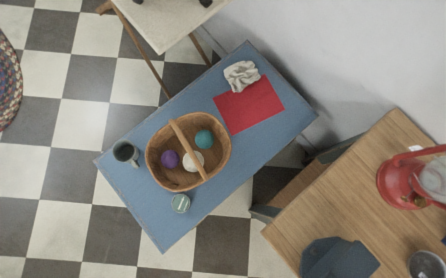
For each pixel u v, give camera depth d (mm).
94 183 1537
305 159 1513
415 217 739
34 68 1686
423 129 804
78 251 1459
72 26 1751
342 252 648
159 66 1696
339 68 920
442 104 704
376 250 720
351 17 749
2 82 1659
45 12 1771
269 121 1085
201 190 1024
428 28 611
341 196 749
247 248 1470
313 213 739
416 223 736
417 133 790
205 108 1094
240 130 1075
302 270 694
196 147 1051
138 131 1071
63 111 1627
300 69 1112
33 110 1627
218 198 1018
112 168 1039
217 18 1416
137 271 1440
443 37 599
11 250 1458
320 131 1319
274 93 1110
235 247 1470
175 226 995
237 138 1069
